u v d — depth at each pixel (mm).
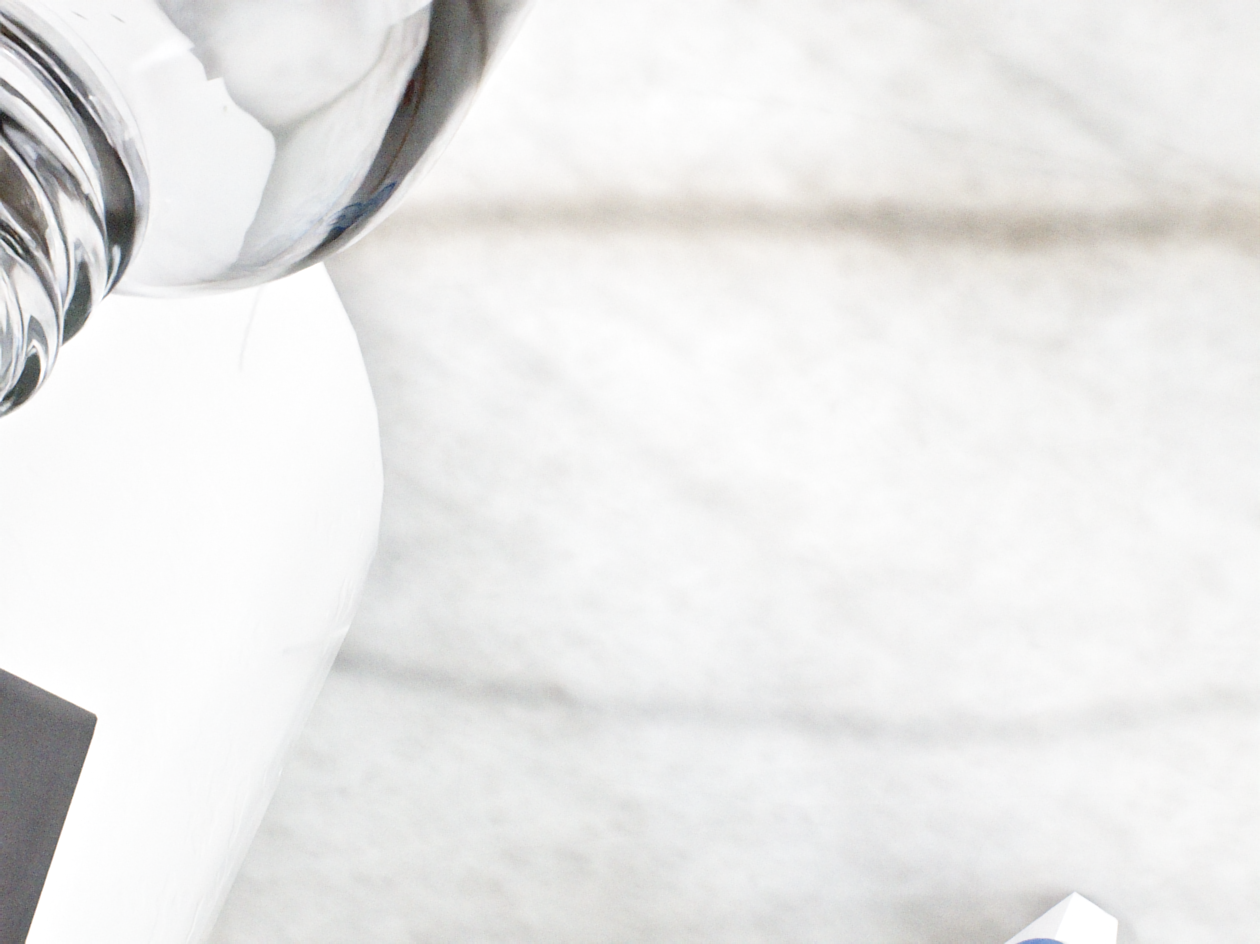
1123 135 210
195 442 215
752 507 245
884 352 230
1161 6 202
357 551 245
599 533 252
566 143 225
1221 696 243
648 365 238
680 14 214
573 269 234
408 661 270
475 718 273
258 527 222
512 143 227
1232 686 242
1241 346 219
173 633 209
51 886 192
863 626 250
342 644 272
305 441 230
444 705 273
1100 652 244
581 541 253
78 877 195
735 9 213
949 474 236
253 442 222
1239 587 234
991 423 231
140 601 205
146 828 204
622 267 232
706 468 243
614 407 242
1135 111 208
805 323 230
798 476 241
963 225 219
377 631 269
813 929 278
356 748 281
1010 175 215
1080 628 243
